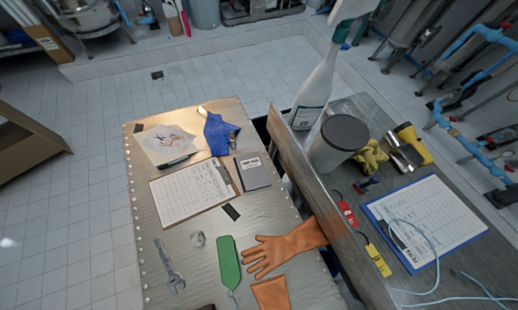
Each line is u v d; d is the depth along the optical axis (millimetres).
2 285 1081
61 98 1743
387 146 457
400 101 1520
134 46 1842
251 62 1982
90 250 1164
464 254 350
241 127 573
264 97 1754
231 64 1967
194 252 417
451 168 1263
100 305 1039
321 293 383
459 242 355
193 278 395
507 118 1367
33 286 1079
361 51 1814
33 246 1174
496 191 1155
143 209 459
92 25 1531
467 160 1204
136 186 486
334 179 417
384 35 1841
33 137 1209
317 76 333
